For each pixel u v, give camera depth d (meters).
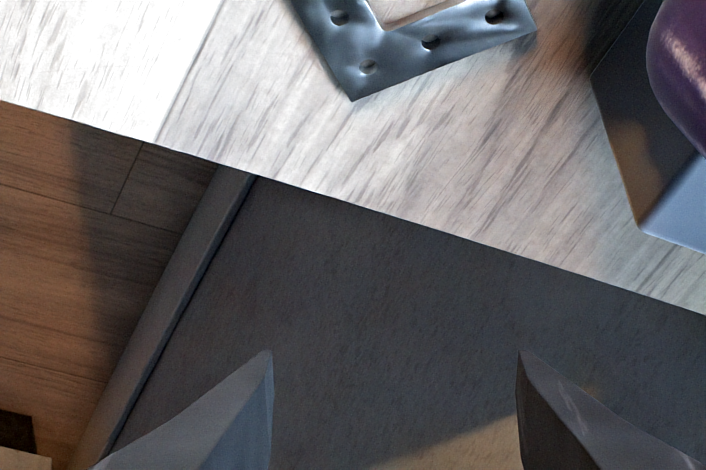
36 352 1.418
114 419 1.388
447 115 0.409
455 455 0.686
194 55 0.383
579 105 0.411
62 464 1.569
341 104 0.402
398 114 0.407
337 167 0.421
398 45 0.383
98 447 1.430
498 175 0.430
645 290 0.478
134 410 1.357
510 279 0.678
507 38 0.384
